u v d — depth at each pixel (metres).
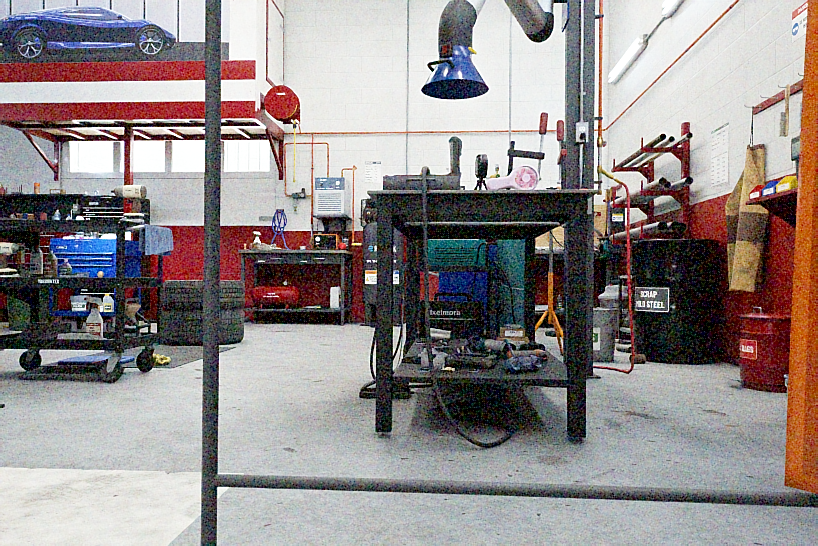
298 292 7.645
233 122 7.330
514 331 3.057
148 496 1.634
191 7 7.007
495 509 1.554
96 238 6.440
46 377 3.444
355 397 2.990
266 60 7.316
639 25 6.506
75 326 7.124
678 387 3.338
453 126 7.928
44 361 4.201
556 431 2.351
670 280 4.266
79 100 7.093
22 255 3.627
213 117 1.077
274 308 7.765
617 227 6.544
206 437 1.073
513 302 3.843
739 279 3.823
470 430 2.356
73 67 7.101
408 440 2.205
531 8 3.448
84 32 7.097
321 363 4.166
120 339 3.321
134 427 2.377
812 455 2.066
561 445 2.154
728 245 3.970
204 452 1.073
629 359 4.302
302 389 3.195
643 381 3.524
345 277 8.016
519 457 2.006
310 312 8.046
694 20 5.012
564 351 3.698
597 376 3.625
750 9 4.068
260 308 7.618
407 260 3.608
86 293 7.667
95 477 1.787
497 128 7.887
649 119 6.139
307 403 2.841
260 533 1.400
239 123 7.324
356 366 4.034
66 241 6.362
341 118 8.035
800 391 1.005
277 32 7.726
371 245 7.434
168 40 7.024
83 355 4.526
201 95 6.989
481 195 2.215
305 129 8.069
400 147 7.976
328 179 7.607
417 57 7.969
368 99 8.011
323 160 8.048
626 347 4.901
